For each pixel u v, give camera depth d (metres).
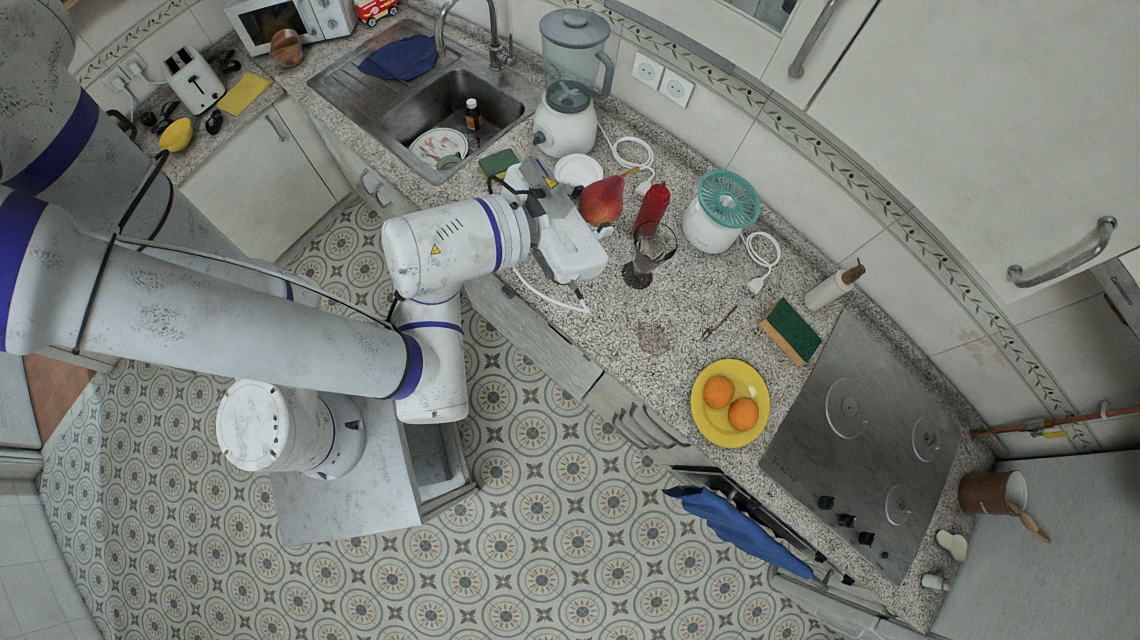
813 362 0.905
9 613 0.753
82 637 1.000
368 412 0.829
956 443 0.831
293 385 0.359
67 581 1.136
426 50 1.212
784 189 0.919
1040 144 0.236
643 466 1.659
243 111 1.120
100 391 1.565
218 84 1.097
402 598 1.410
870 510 0.773
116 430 1.507
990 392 0.751
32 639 0.773
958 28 0.236
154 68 1.060
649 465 1.660
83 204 0.219
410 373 0.472
